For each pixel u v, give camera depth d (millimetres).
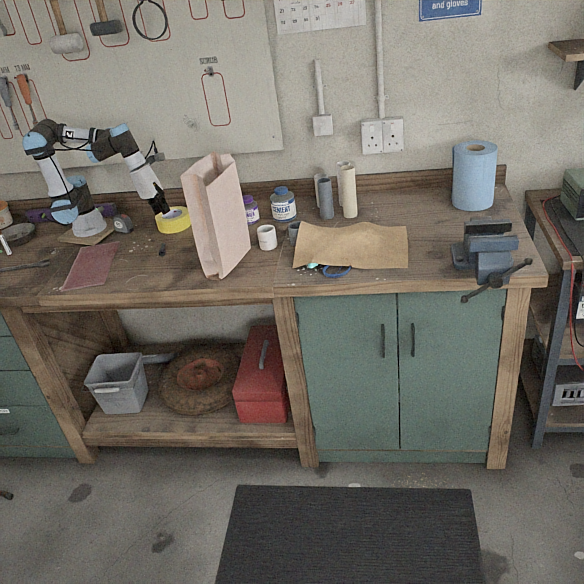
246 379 2175
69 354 2310
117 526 2102
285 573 1868
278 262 1798
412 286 1628
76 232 2094
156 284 1777
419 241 1795
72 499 2231
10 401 2196
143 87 1995
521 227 1789
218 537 2014
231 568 1903
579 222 1843
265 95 1964
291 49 1898
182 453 2362
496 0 1746
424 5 1773
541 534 1873
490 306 1685
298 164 2135
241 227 1794
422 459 2164
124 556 1995
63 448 2383
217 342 2705
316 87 1943
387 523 1975
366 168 2114
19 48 1961
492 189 1899
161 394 2308
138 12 1851
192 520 2086
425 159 2068
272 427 2181
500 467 2097
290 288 1680
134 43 1910
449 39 1826
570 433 2200
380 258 1736
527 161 2029
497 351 1781
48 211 2278
